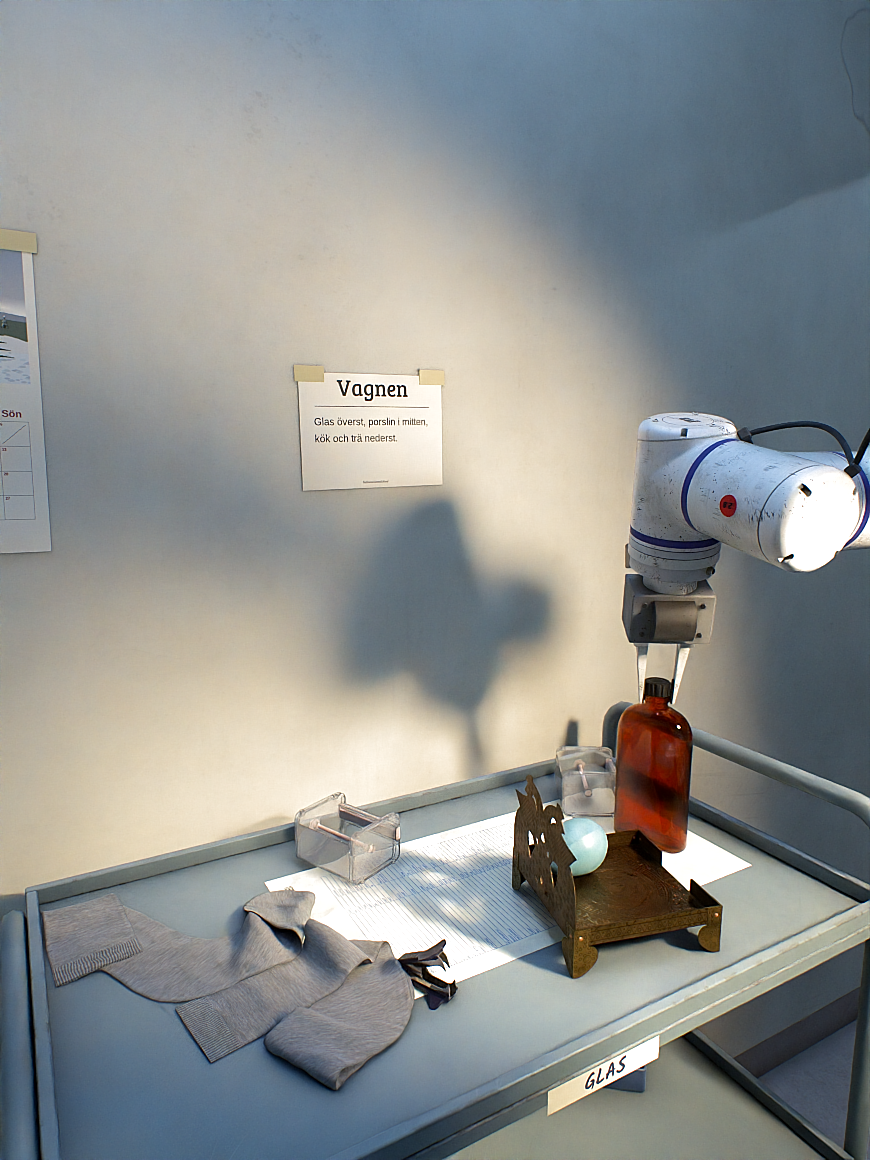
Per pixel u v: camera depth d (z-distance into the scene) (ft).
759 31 4.132
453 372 3.521
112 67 2.681
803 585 5.028
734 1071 3.340
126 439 2.880
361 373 3.301
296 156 3.033
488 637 3.838
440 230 3.385
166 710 3.102
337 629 3.423
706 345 4.280
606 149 3.756
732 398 4.444
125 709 3.023
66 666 2.893
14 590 2.770
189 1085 1.966
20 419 2.693
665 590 2.809
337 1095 1.935
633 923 2.388
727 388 4.412
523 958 2.458
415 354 3.413
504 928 2.612
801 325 4.645
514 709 3.988
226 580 3.145
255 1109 1.894
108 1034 2.139
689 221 4.086
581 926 2.449
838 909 2.720
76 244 2.706
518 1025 2.171
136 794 3.093
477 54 3.348
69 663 2.897
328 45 3.031
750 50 4.120
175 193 2.839
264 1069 2.017
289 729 3.380
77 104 2.646
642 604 2.827
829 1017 5.984
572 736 4.216
